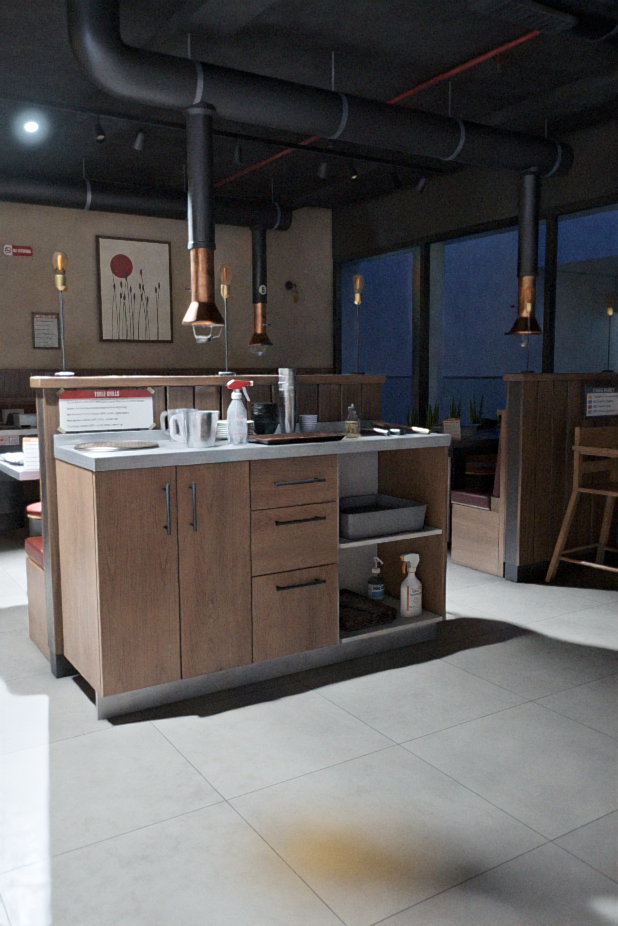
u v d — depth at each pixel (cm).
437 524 331.5
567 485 440.4
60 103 498.6
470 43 438.1
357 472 358.8
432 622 330.0
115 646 256.0
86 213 735.7
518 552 424.9
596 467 426.0
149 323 775.3
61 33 421.7
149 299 773.0
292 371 319.9
